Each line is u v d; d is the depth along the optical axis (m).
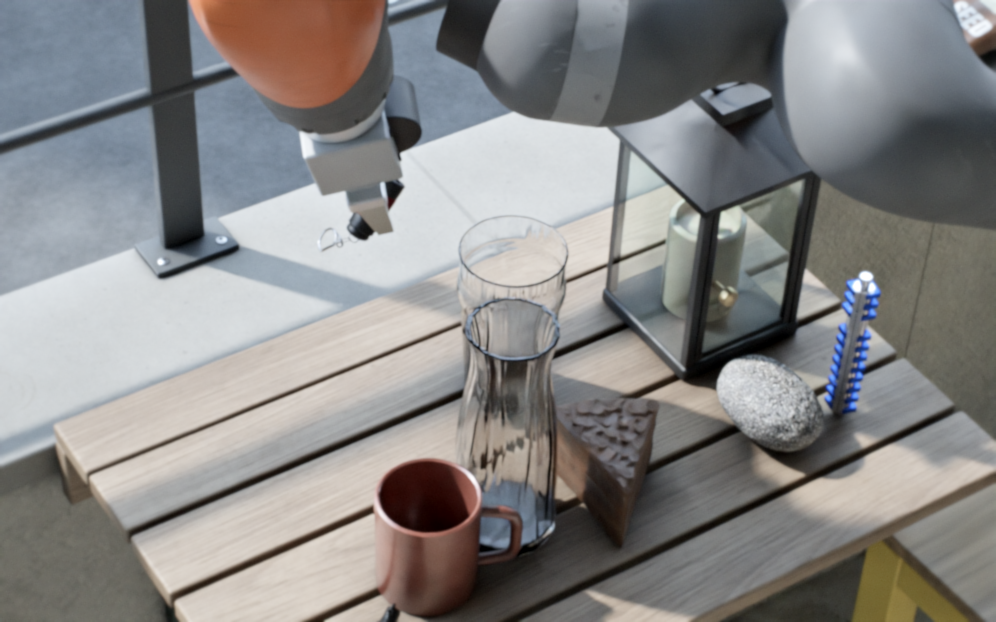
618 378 1.831
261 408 1.788
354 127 1.579
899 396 1.829
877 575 2.007
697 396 1.819
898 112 1.447
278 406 1.790
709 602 1.657
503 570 1.672
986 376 2.598
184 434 1.766
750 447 1.778
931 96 1.454
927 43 1.471
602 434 1.688
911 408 1.819
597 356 1.849
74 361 1.857
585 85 1.465
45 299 1.913
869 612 2.041
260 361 1.829
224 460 1.744
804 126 1.482
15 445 1.782
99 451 1.746
